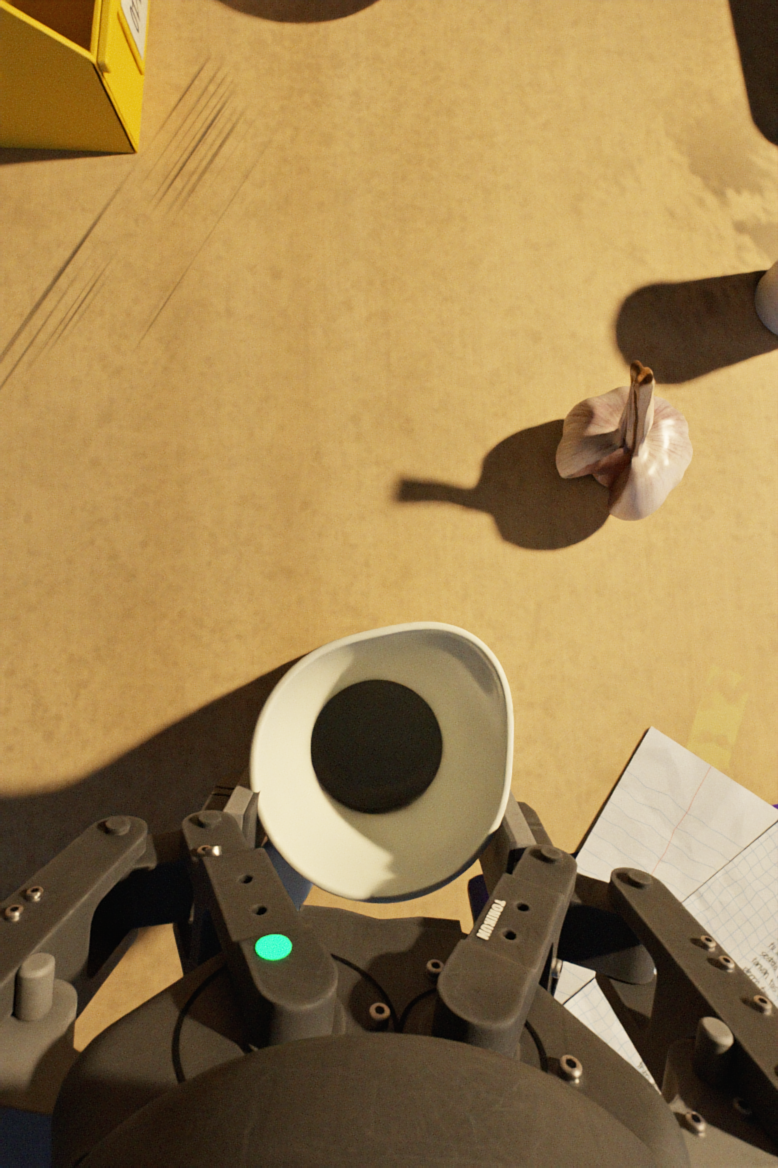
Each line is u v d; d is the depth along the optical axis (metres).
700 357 0.298
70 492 0.280
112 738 0.266
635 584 0.282
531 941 0.103
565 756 0.271
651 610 0.281
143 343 0.290
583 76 0.317
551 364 0.295
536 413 0.292
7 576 0.274
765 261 0.306
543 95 0.314
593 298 0.300
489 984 0.089
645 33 0.321
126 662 0.270
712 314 0.301
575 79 0.316
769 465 0.292
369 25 0.317
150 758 0.265
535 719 0.273
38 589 0.274
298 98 0.310
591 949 0.132
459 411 0.291
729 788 0.269
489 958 0.094
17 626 0.271
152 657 0.271
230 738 0.268
